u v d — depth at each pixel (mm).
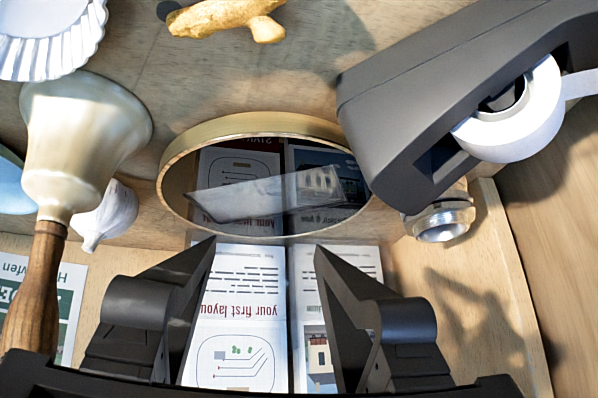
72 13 143
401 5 152
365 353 133
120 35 158
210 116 209
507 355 220
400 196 164
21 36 150
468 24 144
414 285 352
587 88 127
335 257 160
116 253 379
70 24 148
